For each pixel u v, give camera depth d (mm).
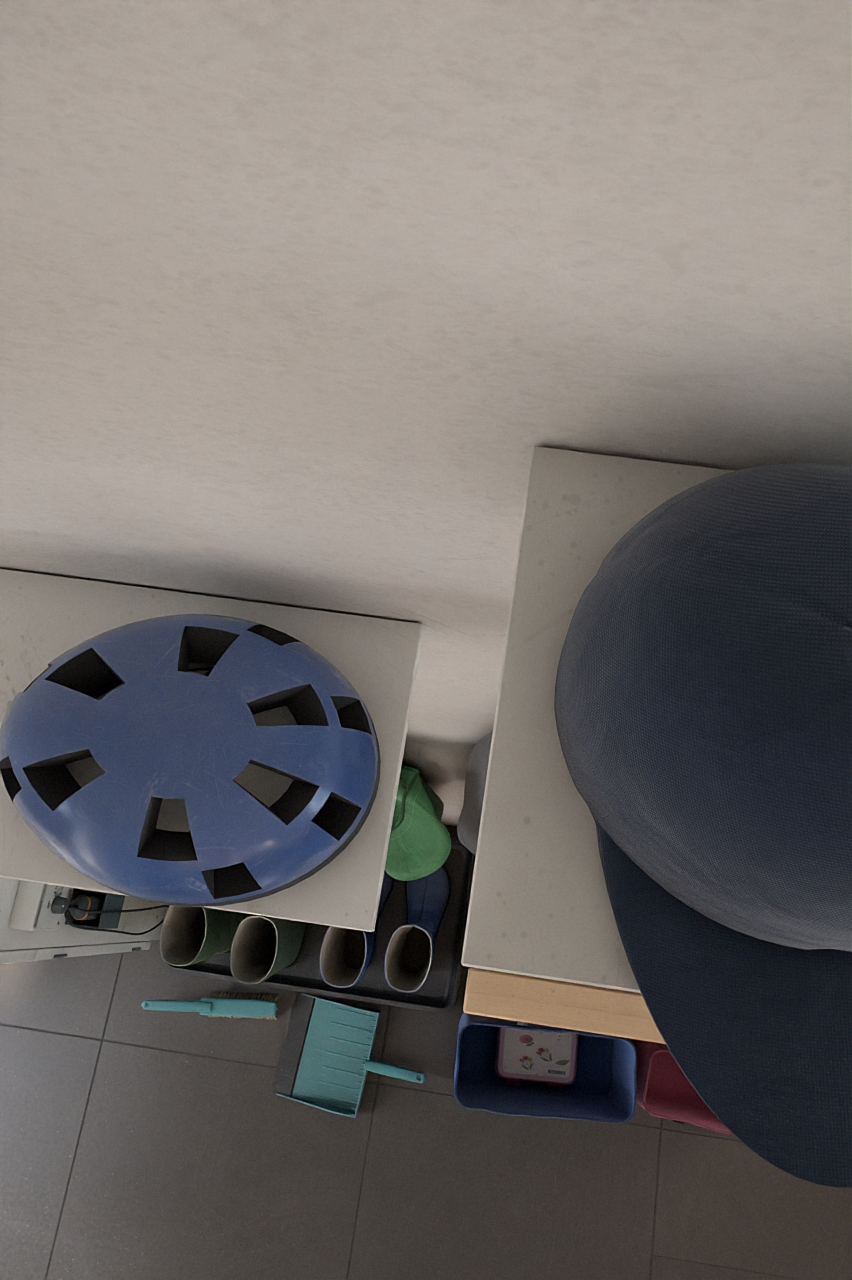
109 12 230
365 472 457
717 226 269
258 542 570
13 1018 2031
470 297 316
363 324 340
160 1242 1906
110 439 462
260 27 228
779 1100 310
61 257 327
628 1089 1787
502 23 218
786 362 326
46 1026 2025
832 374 328
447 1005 1997
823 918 279
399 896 2090
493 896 350
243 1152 1951
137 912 1896
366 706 658
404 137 255
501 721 369
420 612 657
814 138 236
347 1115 1924
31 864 630
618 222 273
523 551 389
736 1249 1889
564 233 281
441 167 263
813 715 258
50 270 335
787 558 287
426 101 242
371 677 664
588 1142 1947
